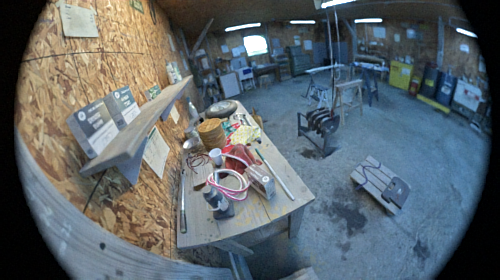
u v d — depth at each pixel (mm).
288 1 2270
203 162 859
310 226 1000
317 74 5436
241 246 692
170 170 719
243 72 4506
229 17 2931
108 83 348
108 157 178
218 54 4598
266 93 4394
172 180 691
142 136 257
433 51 1310
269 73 5590
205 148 963
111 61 366
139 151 324
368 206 928
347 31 4370
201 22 2676
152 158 570
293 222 658
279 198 547
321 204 1163
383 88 3089
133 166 334
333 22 4793
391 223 650
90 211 136
